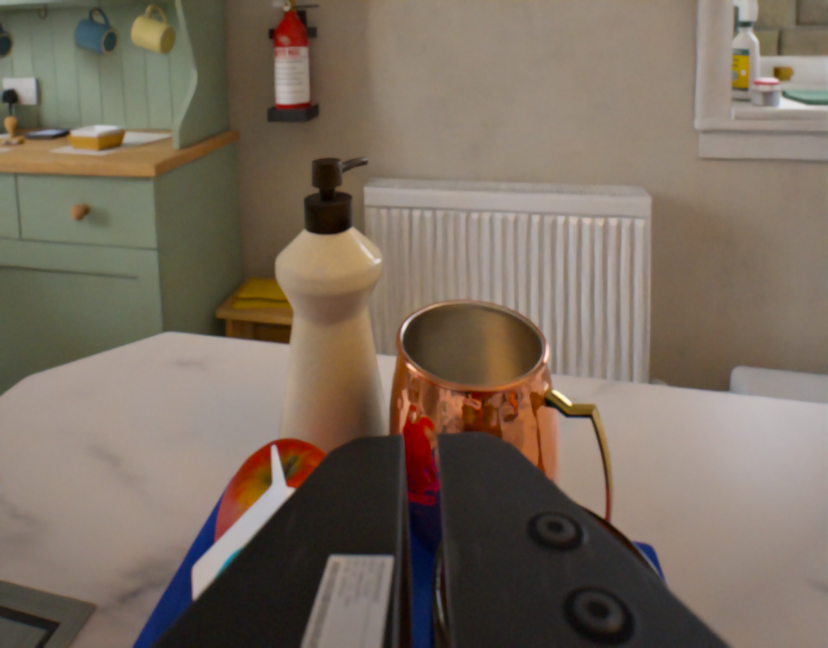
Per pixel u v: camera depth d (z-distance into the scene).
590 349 1.439
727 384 1.486
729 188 1.441
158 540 0.291
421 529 0.263
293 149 1.721
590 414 0.249
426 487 0.256
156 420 0.382
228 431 0.369
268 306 1.540
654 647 0.060
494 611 0.066
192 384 0.421
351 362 0.309
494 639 0.062
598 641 0.060
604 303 1.421
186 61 1.741
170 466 0.341
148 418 0.385
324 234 0.312
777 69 1.627
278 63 1.582
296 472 0.251
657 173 1.479
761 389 1.306
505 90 1.552
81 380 0.430
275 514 0.088
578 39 1.495
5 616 0.253
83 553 0.285
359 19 1.633
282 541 0.081
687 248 1.478
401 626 0.071
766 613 0.246
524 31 1.526
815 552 0.273
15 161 1.394
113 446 0.359
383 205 1.528
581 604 0.065
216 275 1.612
